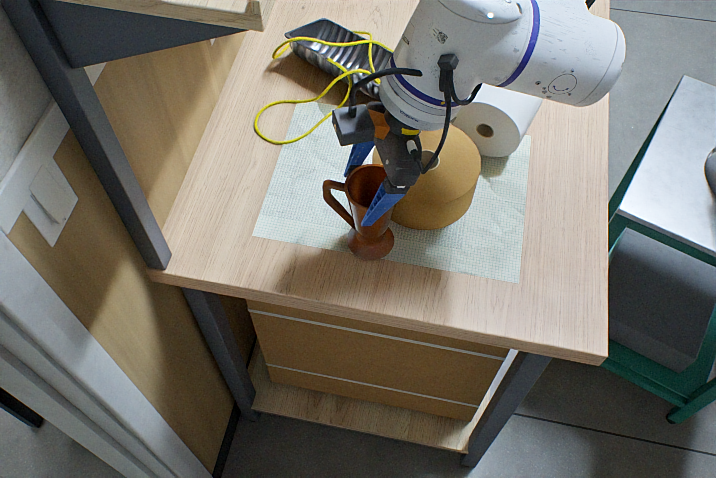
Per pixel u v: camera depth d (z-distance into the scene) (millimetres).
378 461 1721
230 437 1718
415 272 995
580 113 1166
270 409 1642
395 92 726
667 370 1701
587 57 695
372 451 1734
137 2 545
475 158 1020
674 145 1352
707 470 1716
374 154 1023
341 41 1237
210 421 1506
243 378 1502
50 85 669
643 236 1797
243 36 1261
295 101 1171
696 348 1626
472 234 1031
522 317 957
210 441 1537
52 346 761
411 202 976
